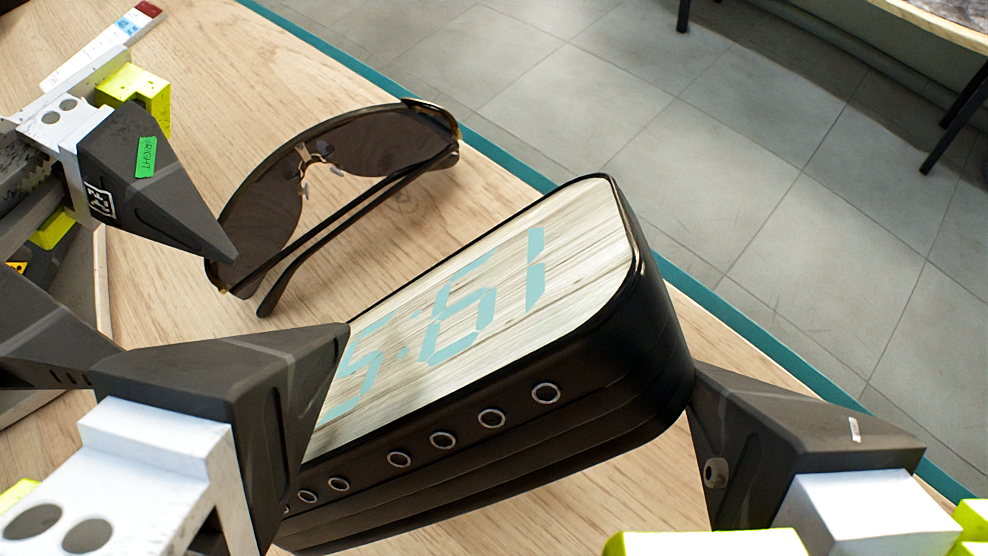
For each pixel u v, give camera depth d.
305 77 0.364
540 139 1.524
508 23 1.825
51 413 0.256
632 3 1.811
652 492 0.204
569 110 1.568
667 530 0.196
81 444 0.244
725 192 1.357
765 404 0.086
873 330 1.113
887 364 1.067
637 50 1.672
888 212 1.260
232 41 0.412
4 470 0.241
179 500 0.055
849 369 1.081
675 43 1.673
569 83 1.627
